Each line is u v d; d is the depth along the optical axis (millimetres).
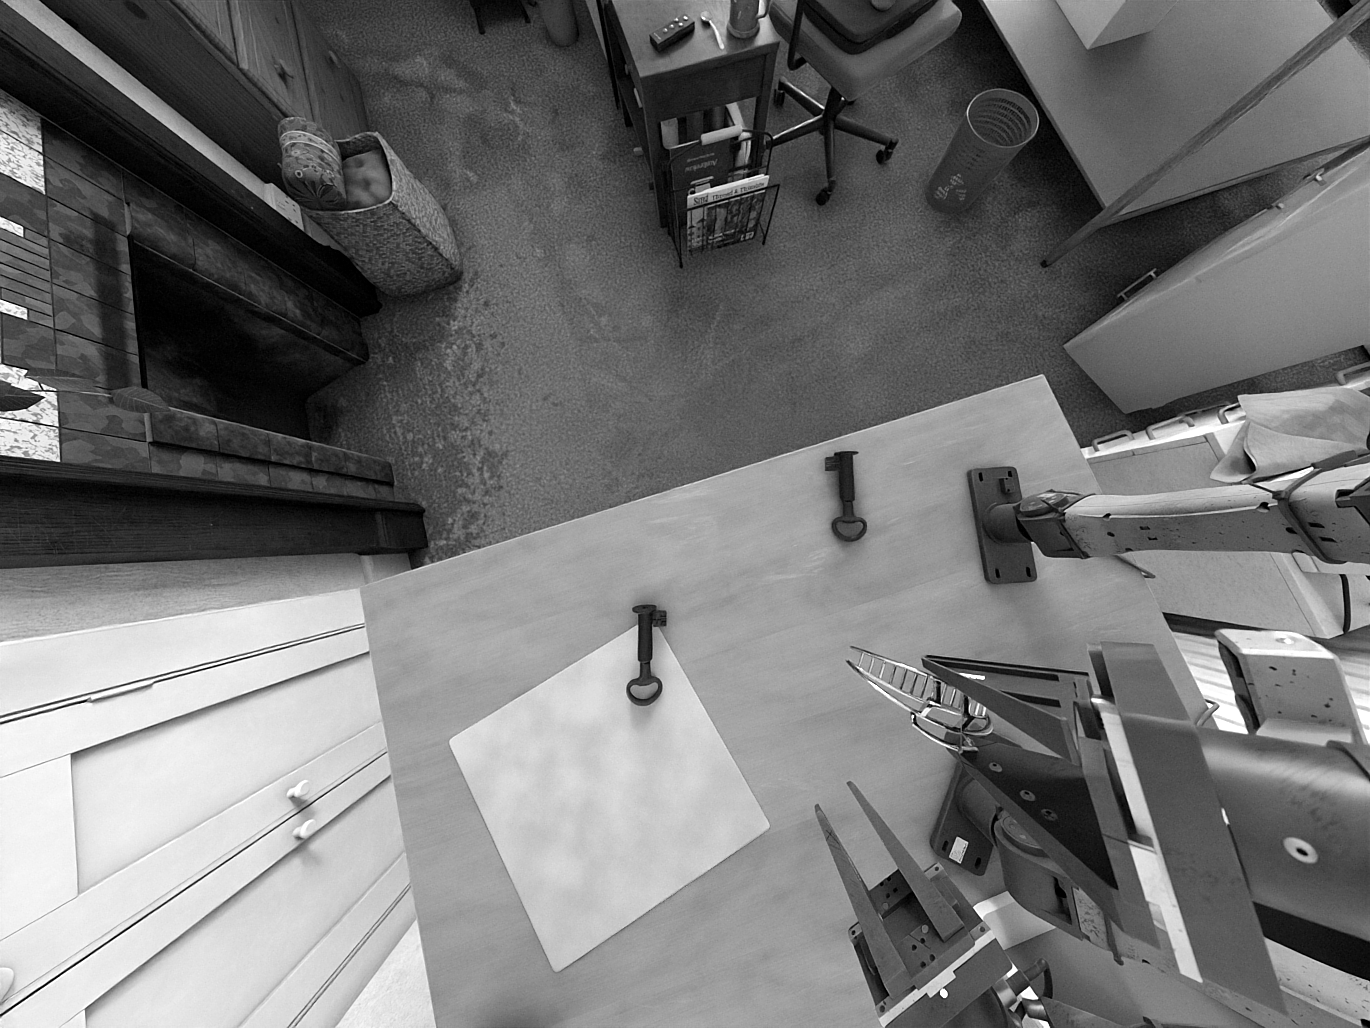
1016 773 204
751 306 1436
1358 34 1628
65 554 571
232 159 1132
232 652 764
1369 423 686
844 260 1465
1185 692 538
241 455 889
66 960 502
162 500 694
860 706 536
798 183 1520
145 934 566
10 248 652
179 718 674
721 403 1376
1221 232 1480
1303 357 955
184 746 669
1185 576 817
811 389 1383
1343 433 684
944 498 582
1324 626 651
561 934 493
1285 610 687
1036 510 455
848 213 1498
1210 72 1322
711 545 572
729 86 1090
